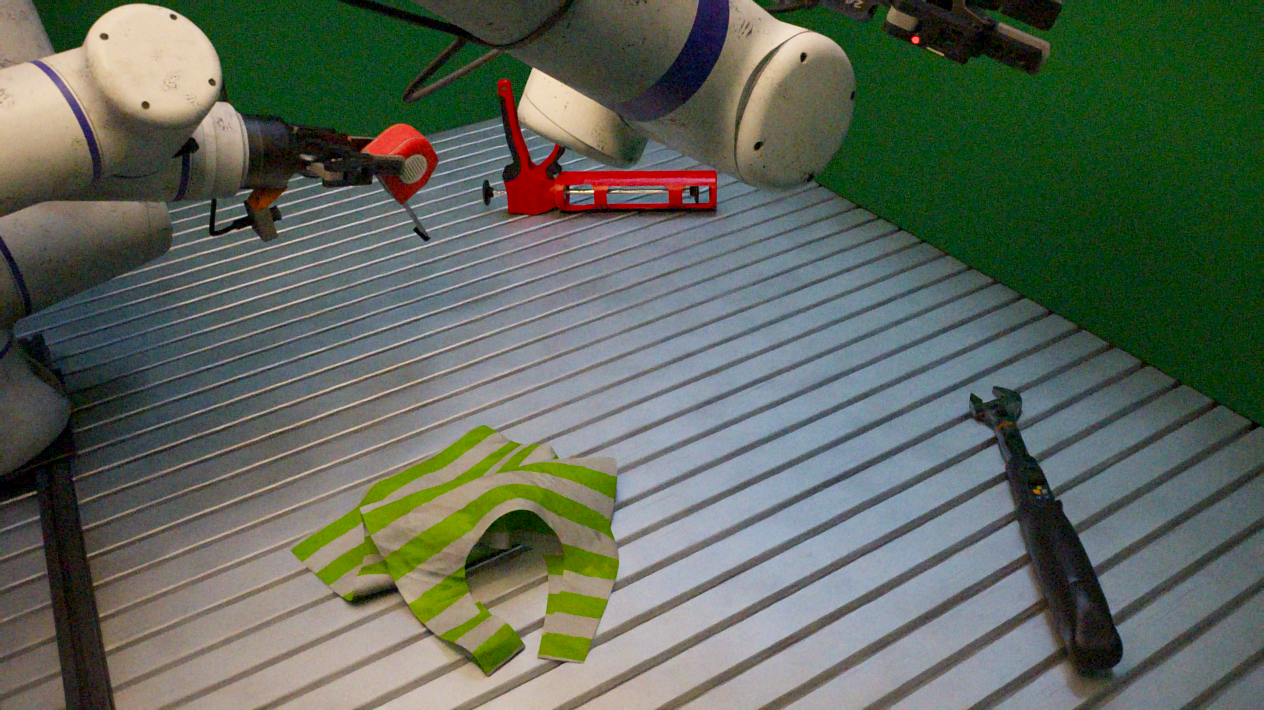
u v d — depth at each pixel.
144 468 1.107
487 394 1.190
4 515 1.055
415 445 1.118
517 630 0.898
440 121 1.864
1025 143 1.226
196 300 1.409
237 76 1.641
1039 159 1.215
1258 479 1.008
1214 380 1.107
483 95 1.884
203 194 0.958
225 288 1.428
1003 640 0.862
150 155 0.818
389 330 1.327
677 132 0.591
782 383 1.180
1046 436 1.079
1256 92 0.962
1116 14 1.062
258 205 1.021
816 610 0.899
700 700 0.828
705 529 0.989
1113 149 1.121
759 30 0.575
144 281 1.457
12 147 0.721
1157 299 1.136
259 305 1.385
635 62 0.526
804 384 1.176
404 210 1.611
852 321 1.280
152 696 0.856
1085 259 1.205
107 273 1.103
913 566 0.936
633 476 1.058
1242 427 1.076
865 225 1.490
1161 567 0.920
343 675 0.877
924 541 0.962
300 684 0.860
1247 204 1.007
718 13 0.545
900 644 0.864
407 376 1.228
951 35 0.661
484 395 1.189
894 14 0.641
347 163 1.007
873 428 1.119
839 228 1.486
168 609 0.936
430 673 0.865
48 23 1.467
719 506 1.015
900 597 0.907
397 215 1.593
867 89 1.440
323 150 1.027
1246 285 1.037
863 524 0.984
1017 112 1.220
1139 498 0.995
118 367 1.275
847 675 0.841
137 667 0.882
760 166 0.600
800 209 1.552
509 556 0.981
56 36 1.481
